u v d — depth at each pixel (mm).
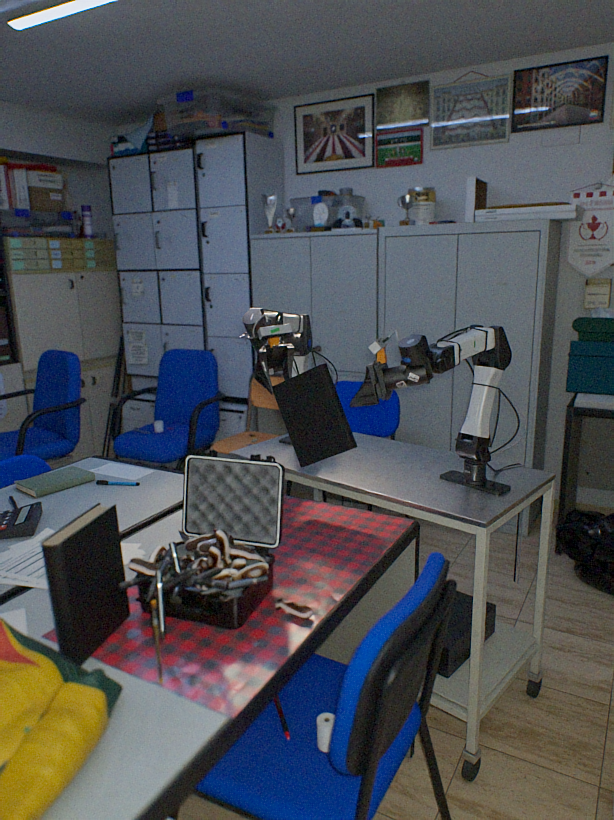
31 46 2788
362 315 3378
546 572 1928
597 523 2684
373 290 3315
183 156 3739
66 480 1920
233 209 3642
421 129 3393
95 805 793
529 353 2991
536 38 2832
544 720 1936
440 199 3448
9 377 3793
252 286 3708
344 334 3457
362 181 3646
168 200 3866
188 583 1085
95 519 1089
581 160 3071
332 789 1130
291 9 2442
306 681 1419
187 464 1372
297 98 3732
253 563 1267
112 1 2331
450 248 3067
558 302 3265
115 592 1157
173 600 1179
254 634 1148
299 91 3631
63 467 2124
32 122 3866
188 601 1178
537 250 2871
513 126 3173
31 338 3899
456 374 3191
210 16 2494
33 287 3876
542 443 3331
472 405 1736
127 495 1854
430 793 1682
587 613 2507
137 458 3539
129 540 1552
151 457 3487
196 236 3815
